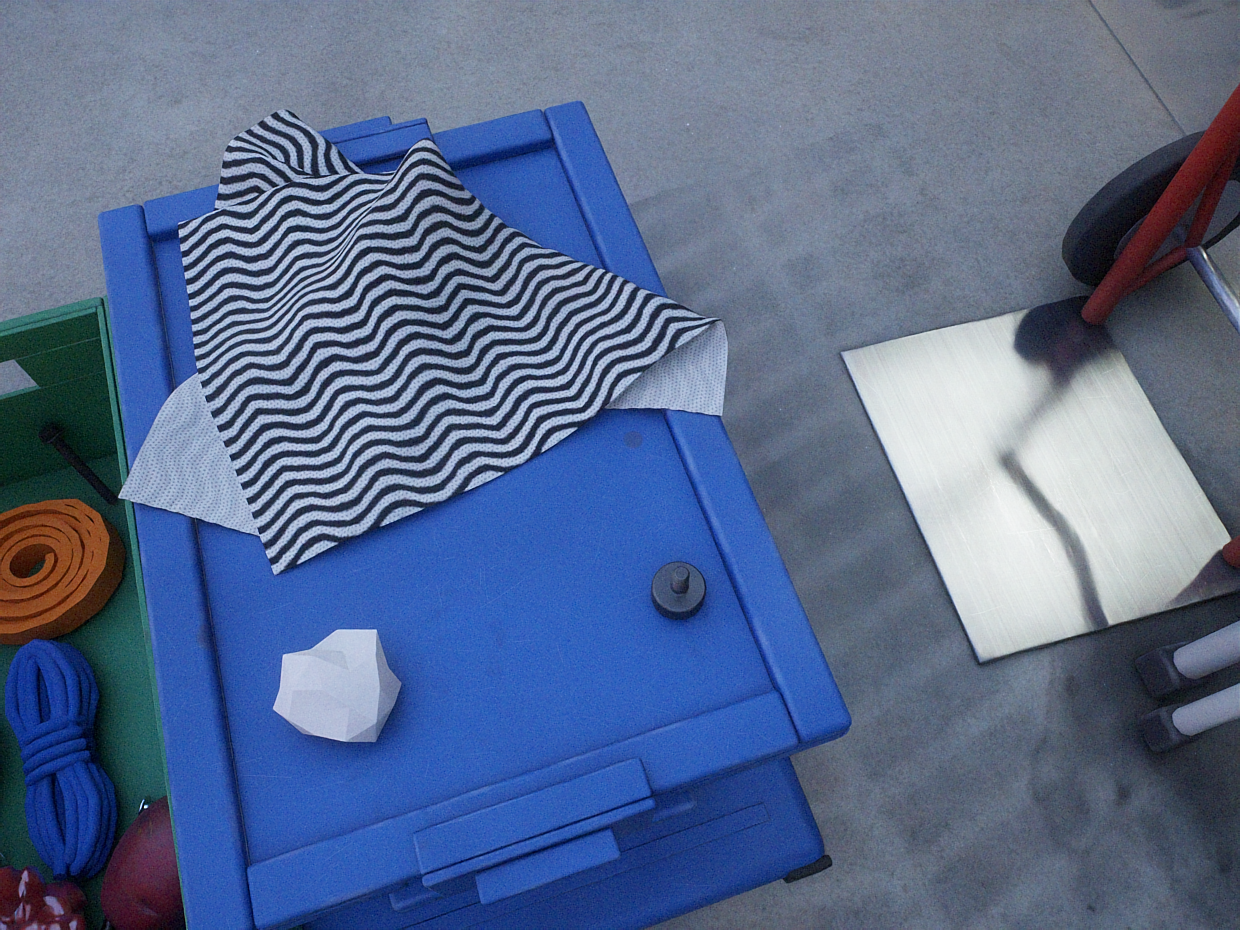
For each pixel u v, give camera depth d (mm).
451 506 500
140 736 664
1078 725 848
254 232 561
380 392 513
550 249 564
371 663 434
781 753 451
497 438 515
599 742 448
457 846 414
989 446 961
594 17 1237
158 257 570
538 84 1185
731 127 1155
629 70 1196
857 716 850
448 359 524
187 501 492
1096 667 870
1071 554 911
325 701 428
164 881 563
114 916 572
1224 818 814
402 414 508
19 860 629
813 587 902
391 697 440
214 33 1221
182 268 566
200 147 1137
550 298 552
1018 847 804
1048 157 1136
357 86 1182
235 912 409
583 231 580
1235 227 992
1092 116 1165
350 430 509
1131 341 1024
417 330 522
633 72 1194
